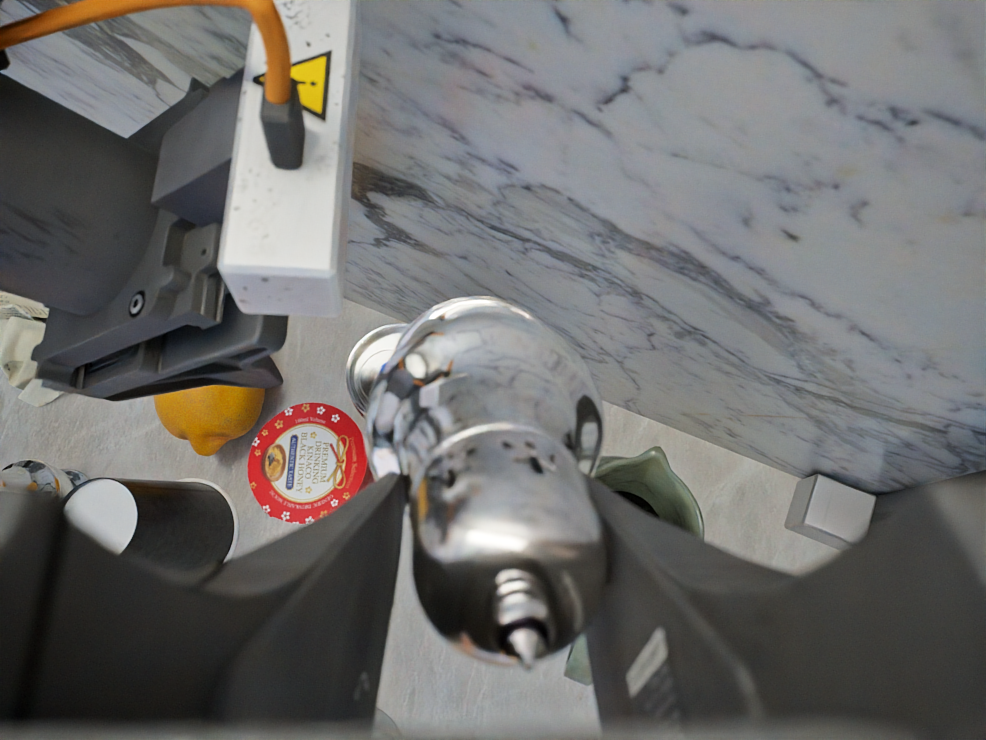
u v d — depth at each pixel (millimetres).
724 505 474
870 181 188
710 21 162
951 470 351
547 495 89
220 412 457
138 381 227
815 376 316
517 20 188
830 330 272
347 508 109
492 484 90
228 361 266
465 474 95
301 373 524
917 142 169
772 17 154
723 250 251
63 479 476
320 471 388
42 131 175
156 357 220
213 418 456
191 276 188
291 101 139
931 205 187
